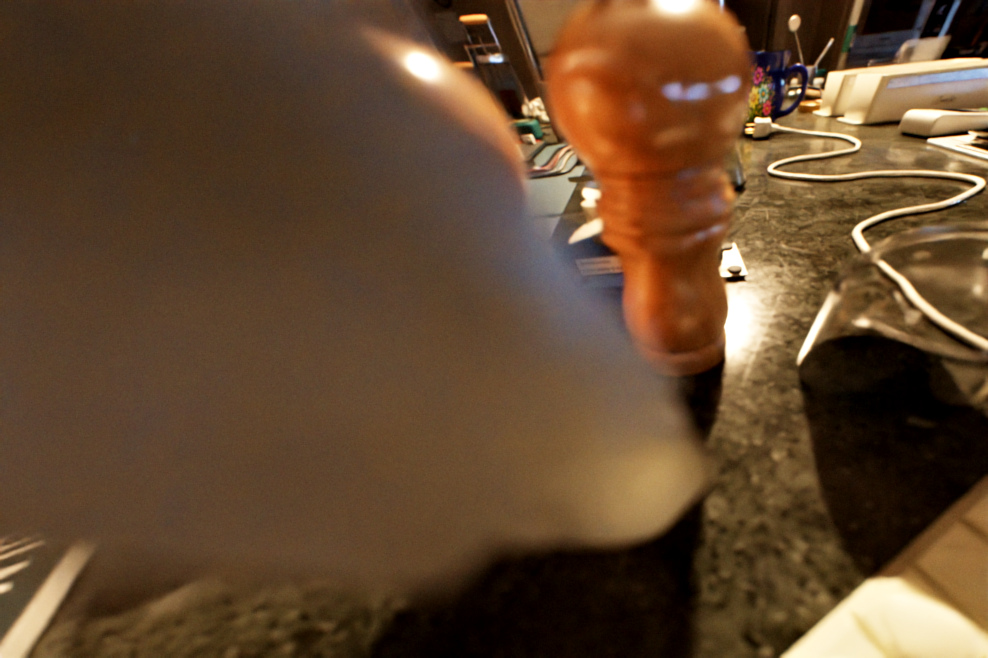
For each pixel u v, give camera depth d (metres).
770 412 0.130
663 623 0.083
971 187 0.298
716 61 0.056
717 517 0.102
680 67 0.054
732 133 0.069
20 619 0.092
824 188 0.330
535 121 0.747
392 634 0.086
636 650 0.080
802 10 1.972
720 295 0.116
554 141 0.720
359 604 0.092
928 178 0.327
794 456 0.115
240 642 0.088
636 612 0.086
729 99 0.061
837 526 0.097
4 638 0.088
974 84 0.522
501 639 0.084
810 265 0.215
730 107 0.063
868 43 1.765
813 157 0.416
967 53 1.877
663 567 0.093
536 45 1.610
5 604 0.095
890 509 0.099
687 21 0.052
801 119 0.668
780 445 0.118
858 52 1.797
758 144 0.518
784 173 0.364
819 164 0.399
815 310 0.178
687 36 0.052
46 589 0.098
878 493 0.103
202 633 0.090
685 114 0.059
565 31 0.056
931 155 0.389
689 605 0.086
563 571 0.094
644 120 0.059
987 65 0.501
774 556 0.092
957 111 0.440
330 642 0.086
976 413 0.122
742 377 0.145
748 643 0.079
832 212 0.281
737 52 0.058
